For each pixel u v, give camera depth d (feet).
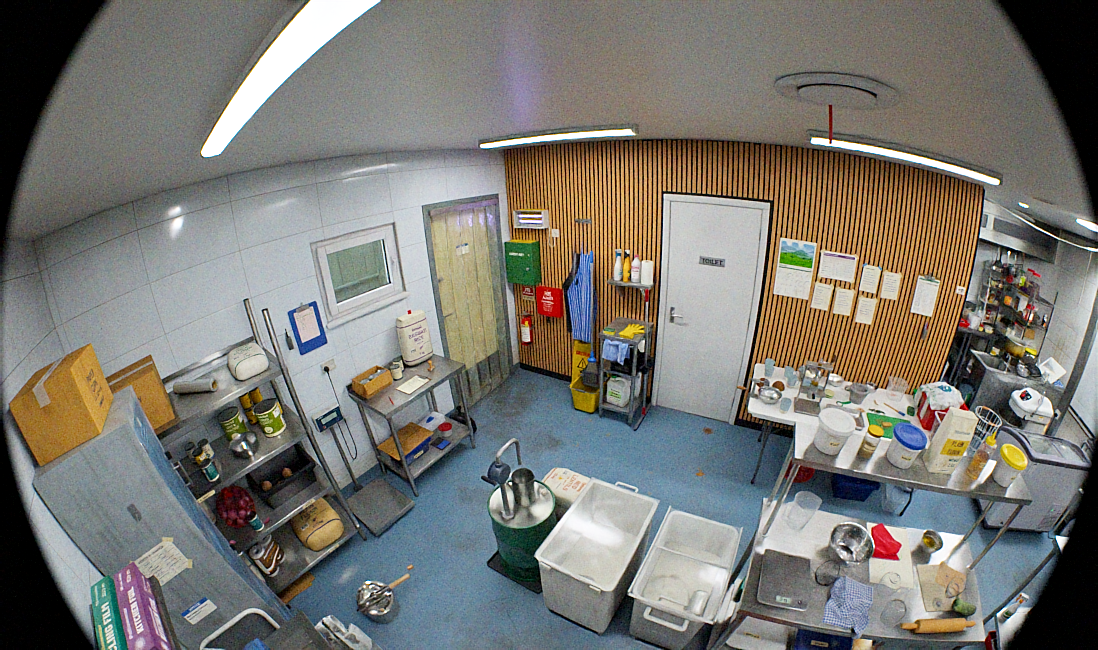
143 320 3.983
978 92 1.047
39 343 1.744
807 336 8.636
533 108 4.602
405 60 2.088
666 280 10.338
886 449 3.298
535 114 5.113
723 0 1.260
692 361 10.840
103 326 3.264
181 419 3.810
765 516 4.426
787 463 4.238
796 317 8.654
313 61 1.661
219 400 4.363
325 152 5.800
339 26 1.044
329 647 2.807
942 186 5.232
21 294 1.362
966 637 1.534
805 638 3.685
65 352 2.573
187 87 1.221
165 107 1.294
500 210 12.082
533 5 1.477
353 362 8.388
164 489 2.293
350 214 7.562
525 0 1.411
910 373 7.125
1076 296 4.034
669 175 9.166
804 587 3.194
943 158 3.401
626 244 10.611
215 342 5.350
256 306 6.043
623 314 11.576
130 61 0.641
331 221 7.186
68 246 2.431
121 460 1.880
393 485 9.076
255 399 5.905
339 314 7.919
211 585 2.624
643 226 10.164
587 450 10.309
